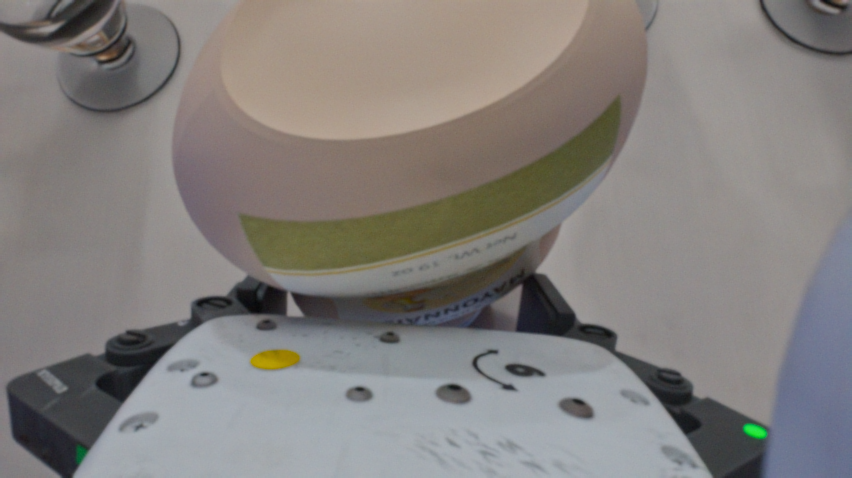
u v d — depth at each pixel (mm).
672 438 94
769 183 267
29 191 280
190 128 93
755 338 246
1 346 258
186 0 311
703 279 255
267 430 81
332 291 120
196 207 102
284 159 86
